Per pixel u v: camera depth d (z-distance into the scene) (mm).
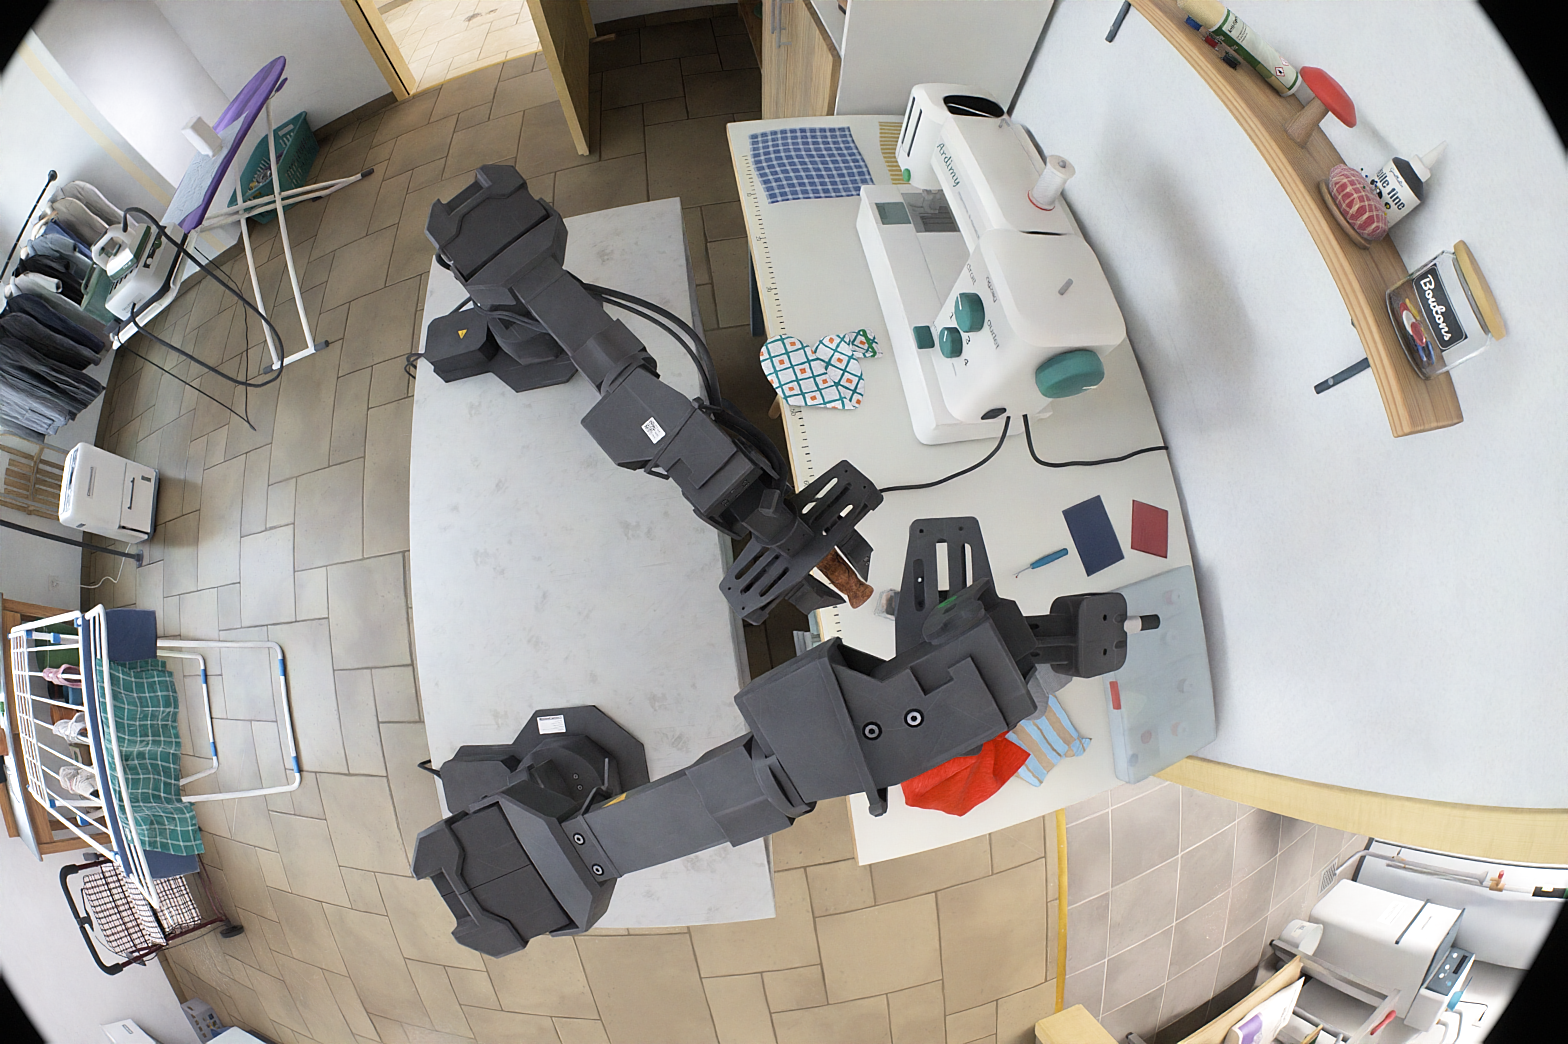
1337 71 193
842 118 837
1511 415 132
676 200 854
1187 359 650
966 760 609
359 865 1254
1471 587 204
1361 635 374
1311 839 1236
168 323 1660
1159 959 1189
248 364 1583
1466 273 112
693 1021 1193
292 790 1289
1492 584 173
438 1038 1123
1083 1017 1094
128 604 1381
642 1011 1197
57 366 738
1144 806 1313
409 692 1372
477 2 2076
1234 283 512
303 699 1353
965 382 567
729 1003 1210
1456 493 225
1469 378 184
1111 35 513
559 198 1683
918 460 713
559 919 270
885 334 748
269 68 976
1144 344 744
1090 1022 1054
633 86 1810
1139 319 740
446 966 1199
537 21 1091
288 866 1227
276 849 1237
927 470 711
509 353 776
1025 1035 1157
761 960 1242
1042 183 436
